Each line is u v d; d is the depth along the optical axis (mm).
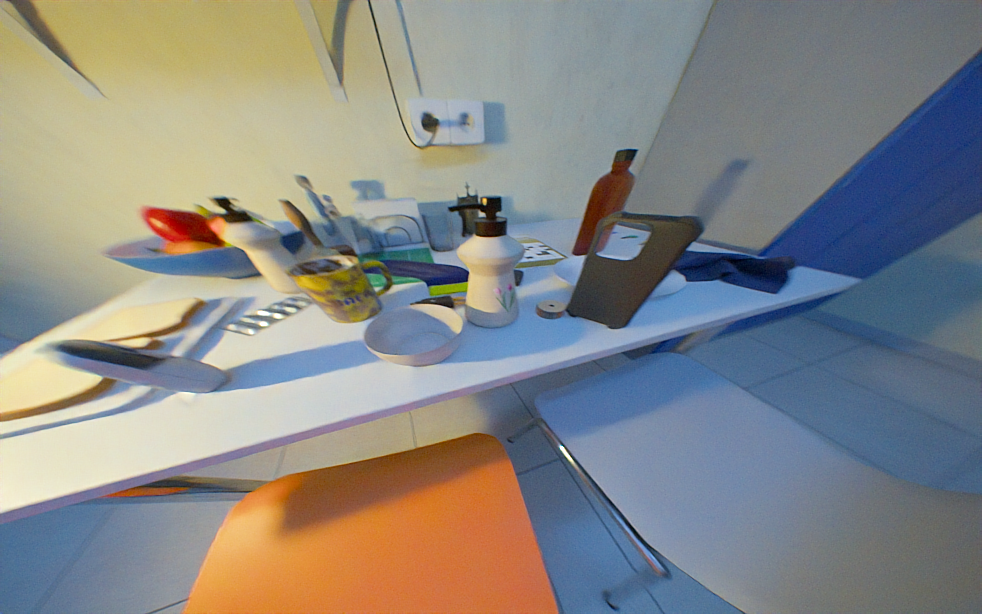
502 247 199
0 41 315
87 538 614
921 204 610
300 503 334
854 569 241
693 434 404
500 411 884
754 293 335
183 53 362
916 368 982
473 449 389
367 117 477
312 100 438
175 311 310
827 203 468
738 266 387
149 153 428
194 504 669
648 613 480
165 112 399
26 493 153
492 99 514
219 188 493
